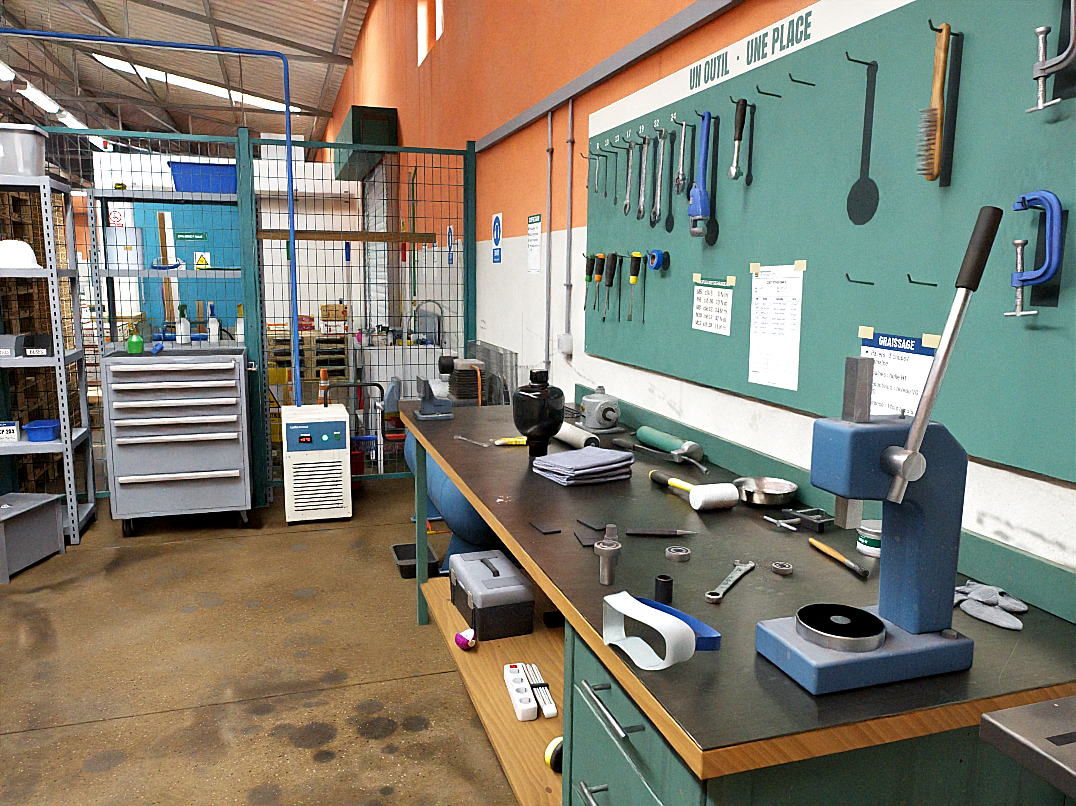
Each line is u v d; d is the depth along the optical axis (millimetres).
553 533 1683
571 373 3486
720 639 1143
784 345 1969
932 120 1441
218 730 2514
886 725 1003
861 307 1705
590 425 2764
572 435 2482
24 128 3890
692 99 2352
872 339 1676
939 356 1012
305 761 2360
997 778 1179
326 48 12008
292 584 3688
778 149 1962
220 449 4313
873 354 1675
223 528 4474
